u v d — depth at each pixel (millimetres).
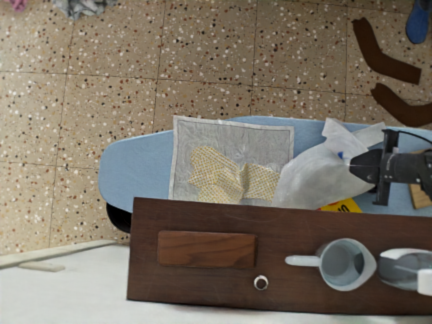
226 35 2268
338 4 2283
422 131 1332
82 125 2229
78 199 2195
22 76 2254
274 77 2247
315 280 801
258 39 2266
